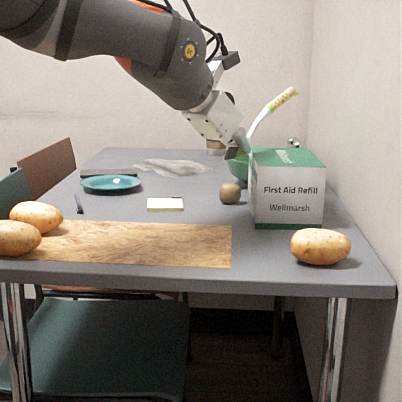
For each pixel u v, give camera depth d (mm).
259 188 1047
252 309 2139
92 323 1306
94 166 1604
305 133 1950
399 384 794
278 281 830
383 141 940
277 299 1930
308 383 1662
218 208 1202
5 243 877
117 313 1355
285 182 1043
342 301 884
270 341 2105
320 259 870
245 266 884
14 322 937
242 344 2081
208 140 1785
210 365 1937
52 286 1506
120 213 1154
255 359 1978
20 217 991
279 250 956
